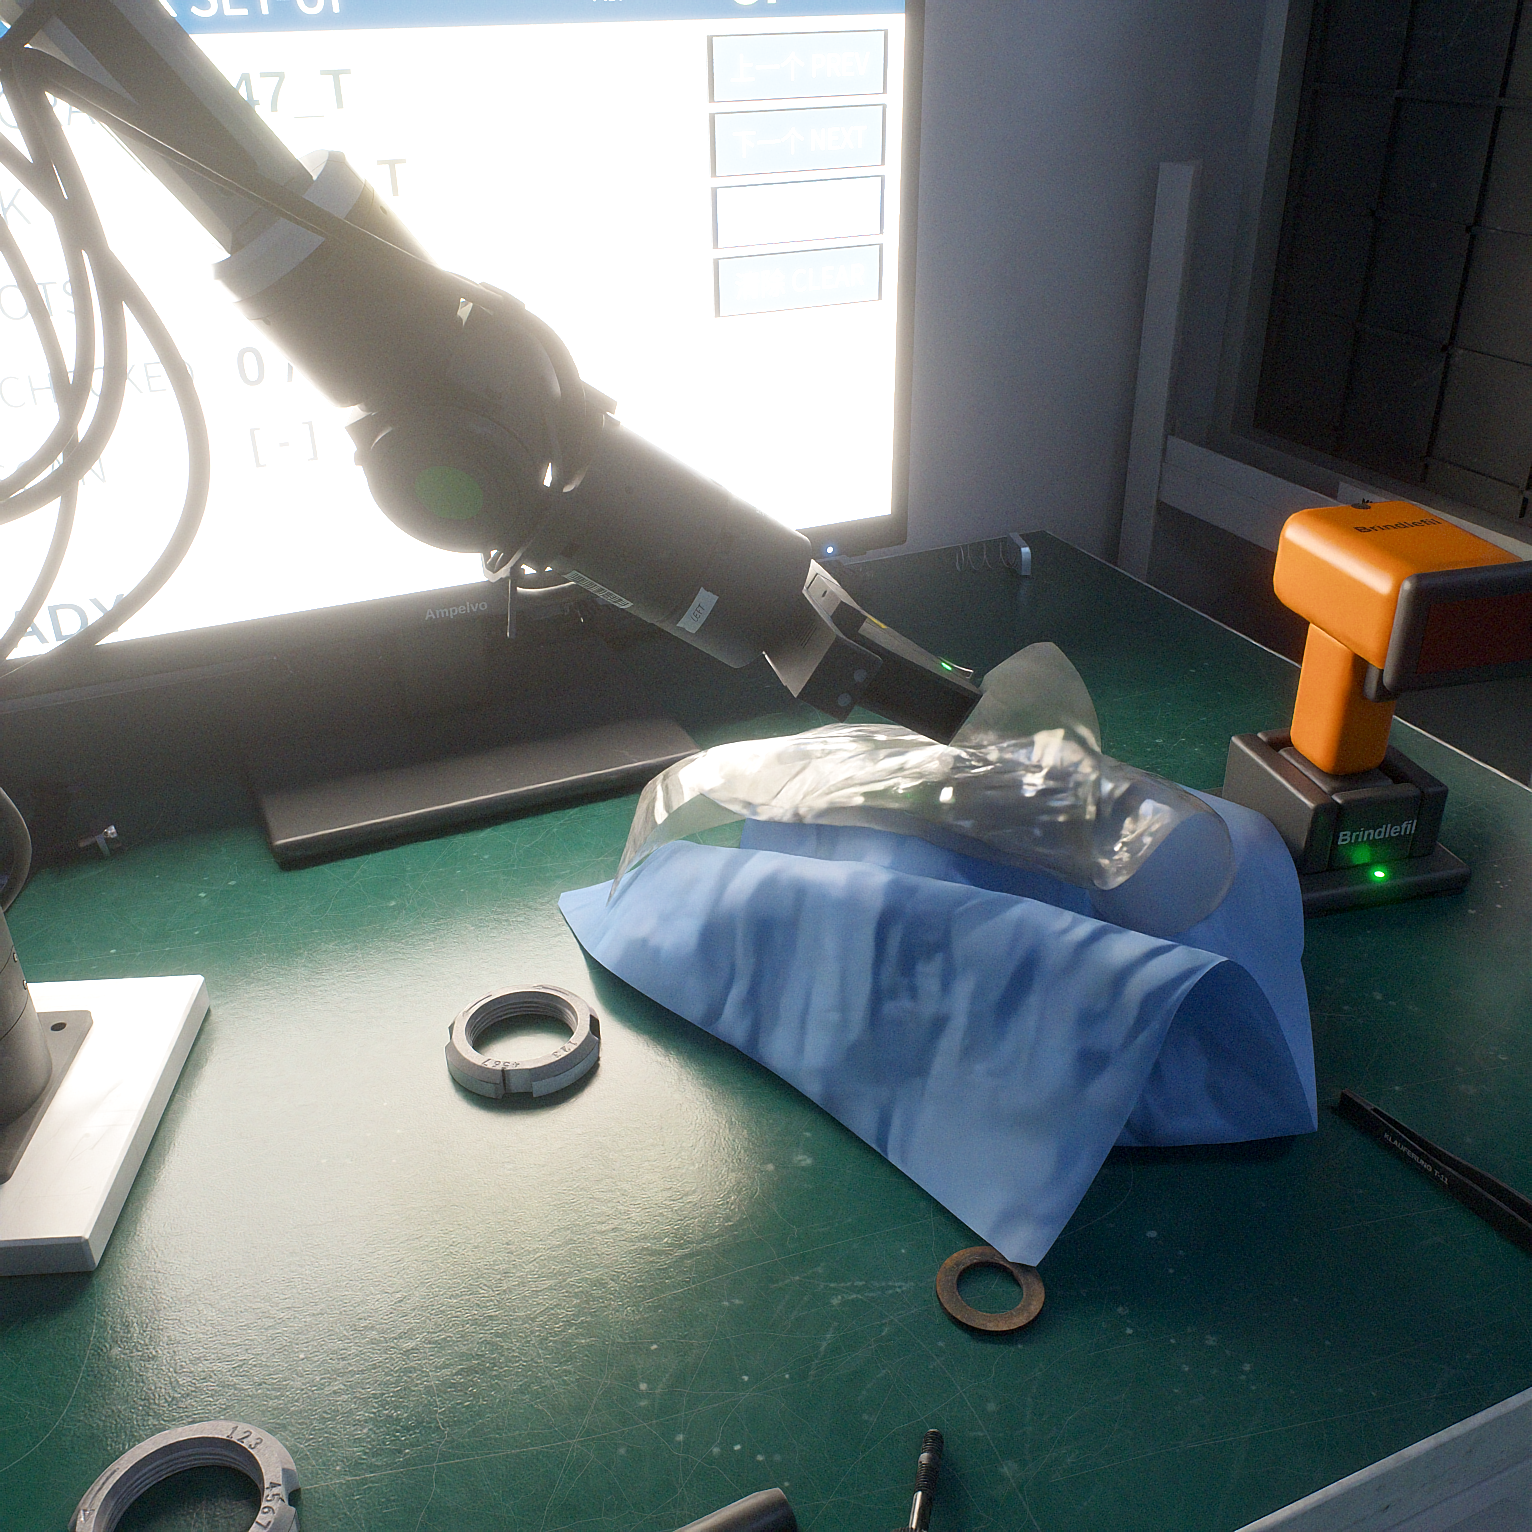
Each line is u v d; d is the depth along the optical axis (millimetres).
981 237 1001
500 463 488
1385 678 579
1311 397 1005
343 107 619
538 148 658
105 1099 533
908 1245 489
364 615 718
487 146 649
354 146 627
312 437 671
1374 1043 576
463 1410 435
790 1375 444
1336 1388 438
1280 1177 514
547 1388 441
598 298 698
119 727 832
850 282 745
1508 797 742
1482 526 873
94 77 407
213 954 639
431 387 481
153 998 585
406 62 622
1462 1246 485
